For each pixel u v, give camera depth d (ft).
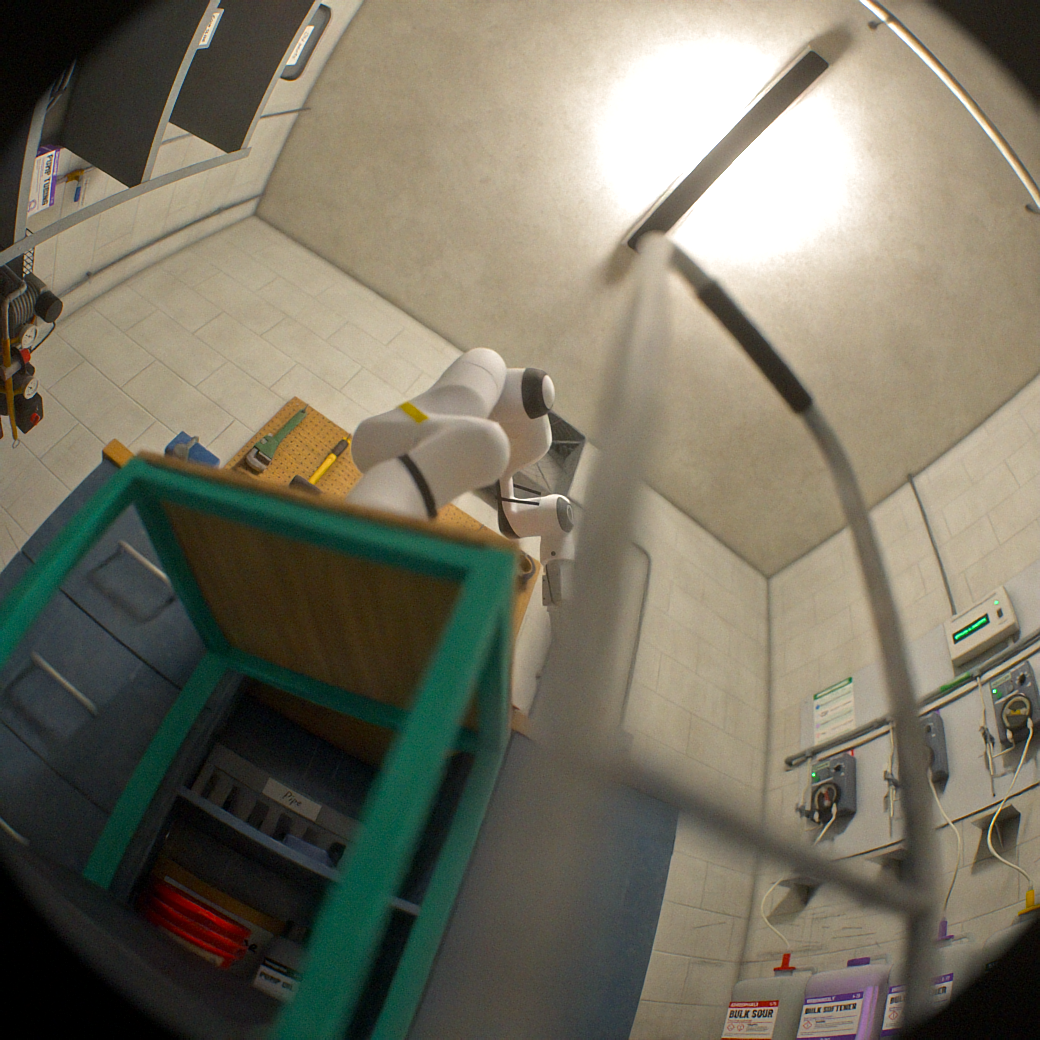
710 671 8.009
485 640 1.429
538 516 4.710
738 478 9.182
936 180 5.262
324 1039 0.632
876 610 1.309
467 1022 0.201
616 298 7.786
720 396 8.349
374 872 0.934
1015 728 4.040
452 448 2.713
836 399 7.823
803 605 9.073
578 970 2.621
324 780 4.312
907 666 1.137
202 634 2.410
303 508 1.695
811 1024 2.978
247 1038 0.717
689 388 8.403
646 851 3.408
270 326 6.907
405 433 2.826
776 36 4.740
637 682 7.104
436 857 3.080
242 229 7.626
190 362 5.857
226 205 6.958
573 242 7.390
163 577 2.577
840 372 7.537
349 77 6.214
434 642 2.028
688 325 7.772
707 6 4.710
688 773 0.424
